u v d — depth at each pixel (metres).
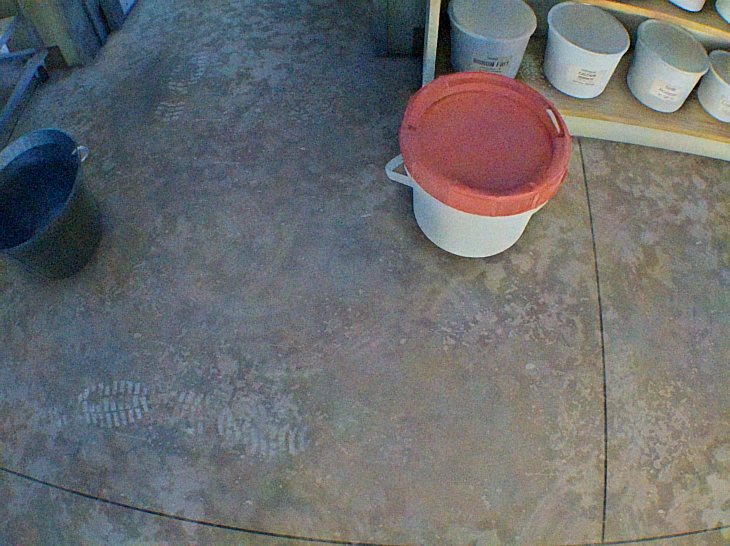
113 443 1.029
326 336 1.131
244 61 1.487
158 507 0.974
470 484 0.995
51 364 1.103
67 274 1.182
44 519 0.945
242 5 1.613
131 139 1.375
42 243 1.019
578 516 0.955
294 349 1.120
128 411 1.060
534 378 1.083
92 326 1.143
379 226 1.240
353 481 1.003
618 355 1.098
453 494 0.988
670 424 1.025
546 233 1.227
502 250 1.200
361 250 1.215
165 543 0.941
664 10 0.930
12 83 1.530
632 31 1.278
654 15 0.935
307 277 1.189
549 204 1.261
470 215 1.008
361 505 0.982
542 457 1.012
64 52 1.479
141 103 1.433
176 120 1.396
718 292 1.154
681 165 1.317
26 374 1.091
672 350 1.097
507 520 0.961
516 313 1.145
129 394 1.077
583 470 0.996
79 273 1.202
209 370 1.101
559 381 1.079
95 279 1.195
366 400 1.072
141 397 1.074
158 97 1.440
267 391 1.082
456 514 0.970
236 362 1.108
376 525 0.965
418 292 1.170
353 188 1.285
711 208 1.257
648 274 1.178
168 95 1.441
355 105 1.398
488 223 1.061
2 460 0.997
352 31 1.532
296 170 1.311
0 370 1.093
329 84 1.434
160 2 1.654
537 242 1.217
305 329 1.138
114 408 1.062
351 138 1.350
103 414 1.056
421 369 1.098
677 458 0.991
